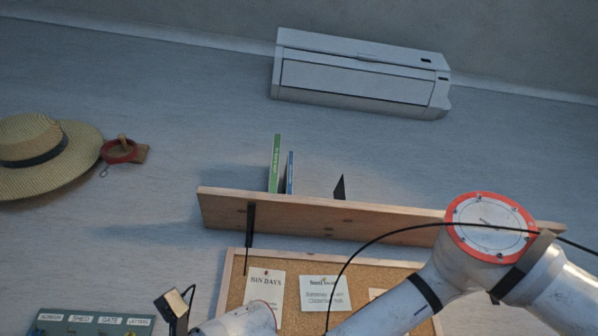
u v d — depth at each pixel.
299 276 0.797
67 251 0.757
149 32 1.415
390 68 1.219
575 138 1.437
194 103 1.176
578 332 0.344
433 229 0.814
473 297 0.848
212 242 0.831
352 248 0.886
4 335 0.632
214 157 1.021
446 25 1.368
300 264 0.819
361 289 0.802
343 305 0.764
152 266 0.766
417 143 1.233
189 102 1.175
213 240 0.835
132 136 1.023
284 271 0.800
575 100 1.660
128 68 1.248
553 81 1.601
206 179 0.960
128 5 1.335
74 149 0.894
